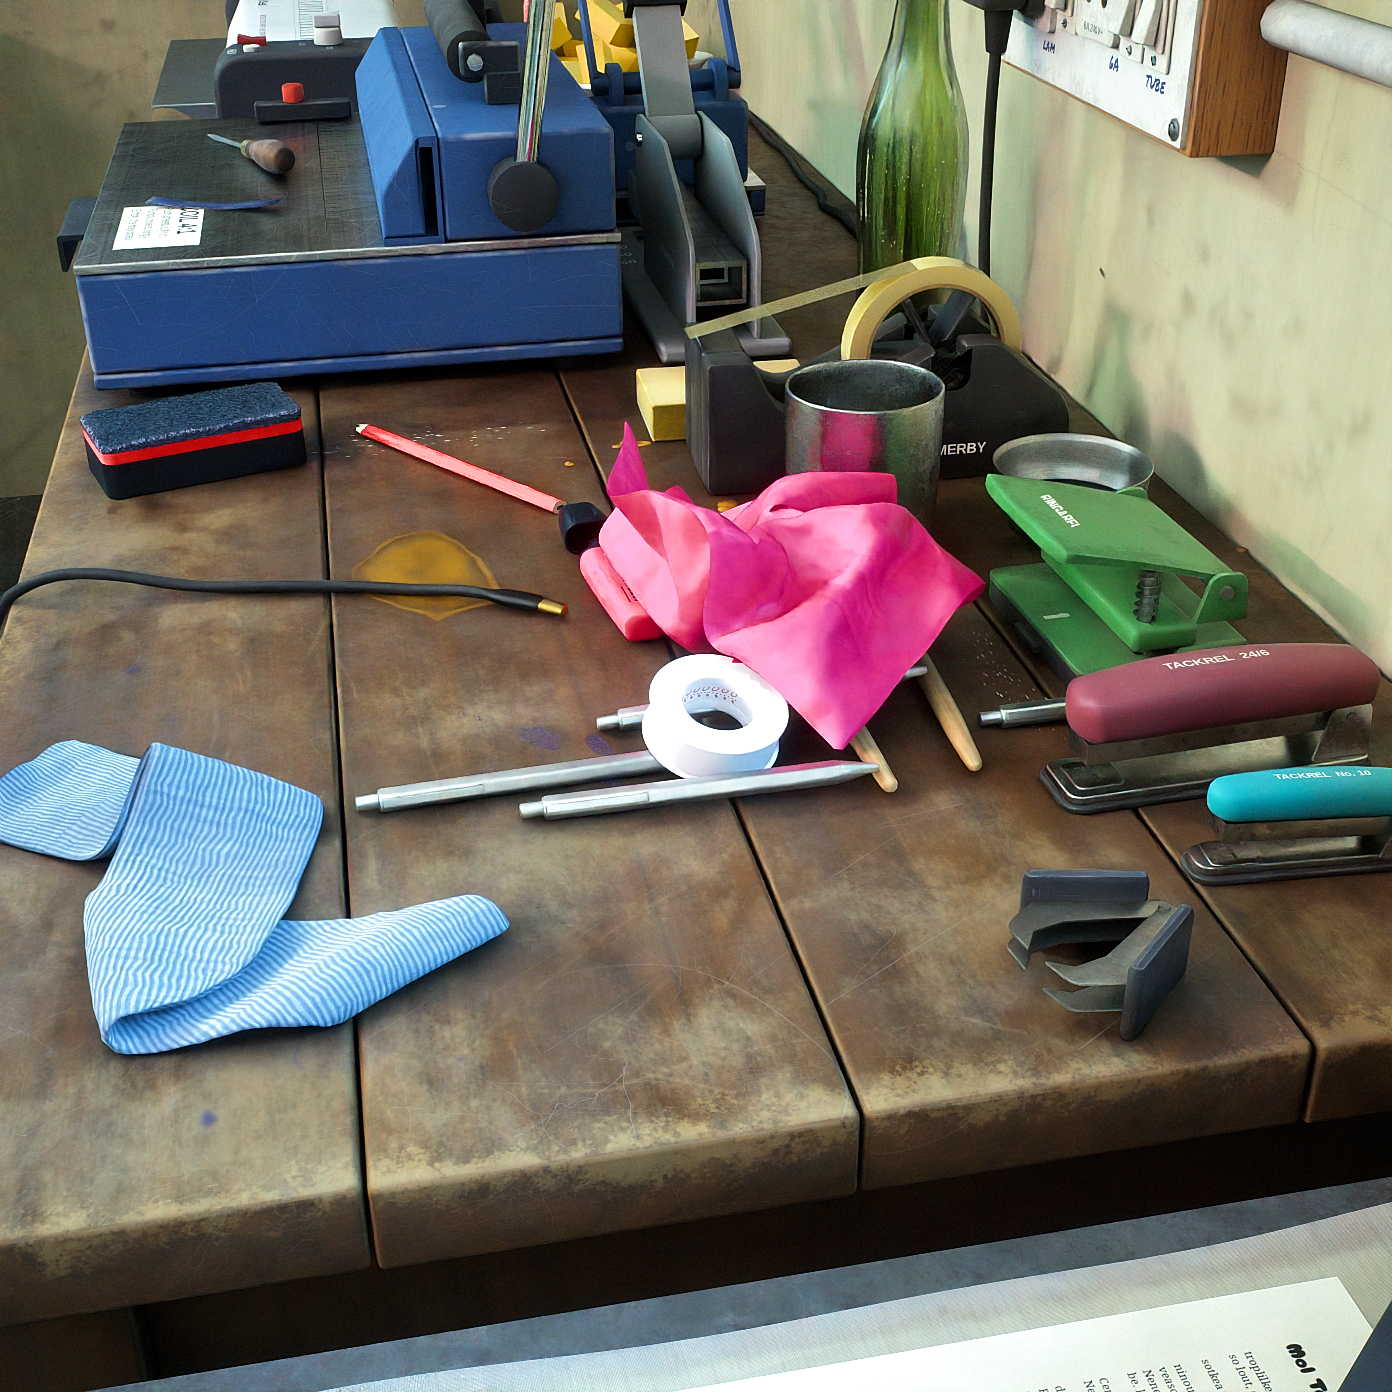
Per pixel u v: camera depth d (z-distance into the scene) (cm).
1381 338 75.9
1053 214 109.0
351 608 84.1
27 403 256.2
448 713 75.4
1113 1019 57.8
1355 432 78.6
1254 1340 51.5
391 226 105.8
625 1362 51.0
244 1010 56.7
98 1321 54.5
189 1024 57.2
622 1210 53.9
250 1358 58.5
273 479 97.9
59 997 59.3
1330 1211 55.9
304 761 72.2
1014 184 114.7
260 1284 52.6
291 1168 52.3
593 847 66.7
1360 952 60.8
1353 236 77.2
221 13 236.6
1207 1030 57.3
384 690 77.2
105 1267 51.1
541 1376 50.6
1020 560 88.1
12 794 69.1
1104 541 74.9
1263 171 84.0
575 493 95.9
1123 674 67.9
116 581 86.9
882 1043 56.9
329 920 62.4
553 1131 53.6
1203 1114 57.1
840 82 150.5
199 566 88.3
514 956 61.0
